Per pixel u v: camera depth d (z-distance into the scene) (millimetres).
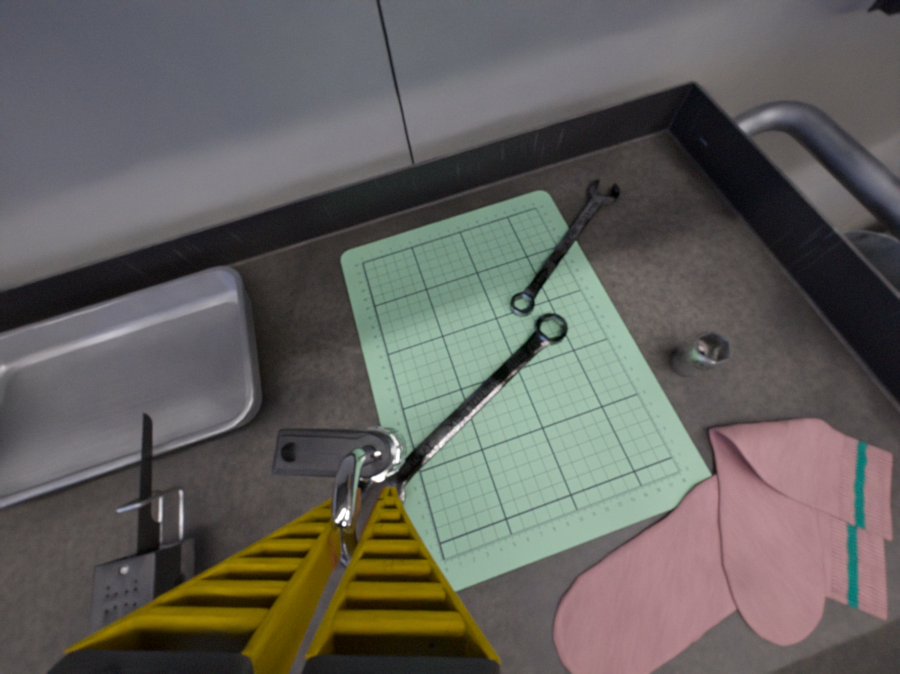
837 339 282
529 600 231
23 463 276
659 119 362
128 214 315
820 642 214
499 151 332
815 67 427
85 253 335
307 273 340
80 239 321
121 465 243
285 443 138
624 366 282
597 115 332
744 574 225
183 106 257
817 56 412
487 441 268
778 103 325
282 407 292
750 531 234
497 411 276
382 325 311
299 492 266
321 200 317
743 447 239
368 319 314
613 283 314
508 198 358
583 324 298
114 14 206
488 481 257
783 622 216
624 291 310
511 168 356
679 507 242
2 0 189
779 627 216
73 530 267
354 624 74
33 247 314
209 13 219
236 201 338
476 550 242
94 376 301
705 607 222
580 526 243
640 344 291
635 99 330
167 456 283
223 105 264
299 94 274
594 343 291
